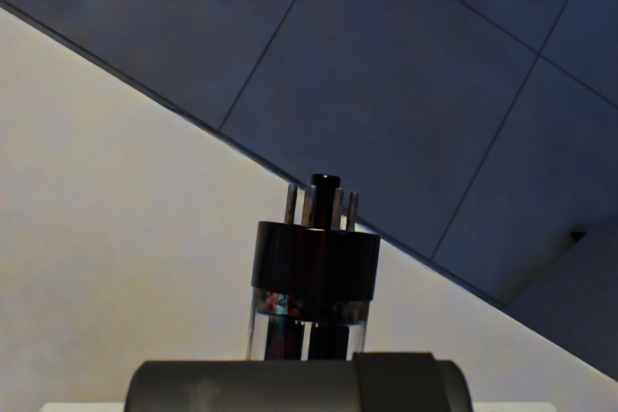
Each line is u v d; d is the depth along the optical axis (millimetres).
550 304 1122
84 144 303
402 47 1298
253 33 1246
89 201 303
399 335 327
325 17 1272
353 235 234
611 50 1380
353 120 1275
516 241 1327
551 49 1355
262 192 317
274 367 136
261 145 1242
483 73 1327
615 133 1375
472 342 334
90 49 1192
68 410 168
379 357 136
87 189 303
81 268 301
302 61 1261
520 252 1328
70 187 302
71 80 303
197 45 1227
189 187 311
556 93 1354
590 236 1222
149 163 308
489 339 335
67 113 302
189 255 310
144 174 308
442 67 1311
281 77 1253
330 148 1265
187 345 308
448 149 1308
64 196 301
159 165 309
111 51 1199
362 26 1285
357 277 236
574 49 1364
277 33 1254
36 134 300
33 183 299
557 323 1063
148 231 307
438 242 1298
